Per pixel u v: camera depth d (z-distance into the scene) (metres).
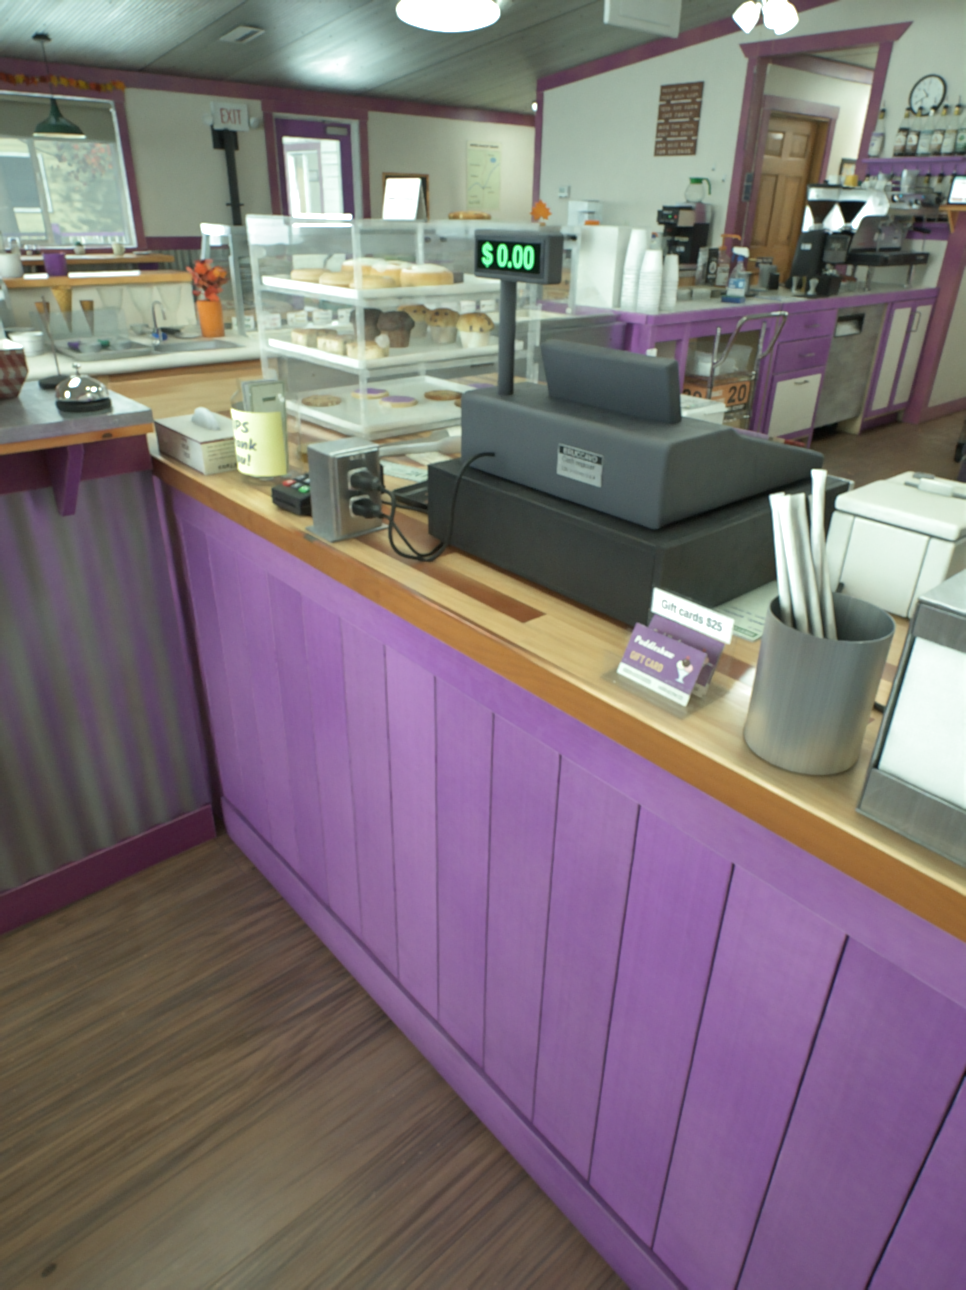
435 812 1.219
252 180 7.509
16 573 1.492
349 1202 1.277
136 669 1.706
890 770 0.639
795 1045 0.812
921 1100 0.718
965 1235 0.726
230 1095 1.426
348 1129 1.377
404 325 1.806
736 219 6.650
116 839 1.827
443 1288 1.178
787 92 6.490
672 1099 0.990
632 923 0.947
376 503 1.195
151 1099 1.417
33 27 5.487
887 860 0.632
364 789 1.377
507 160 9.199
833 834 0.662
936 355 5.850
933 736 0.604
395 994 1.511
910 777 0.629
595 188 7.554
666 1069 0.981
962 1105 0.689
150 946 1.706
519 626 0.951
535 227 3.824
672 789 0.817
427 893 1.317
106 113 6.613
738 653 0.903
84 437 1.307
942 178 5.448
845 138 7.208
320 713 1.419
